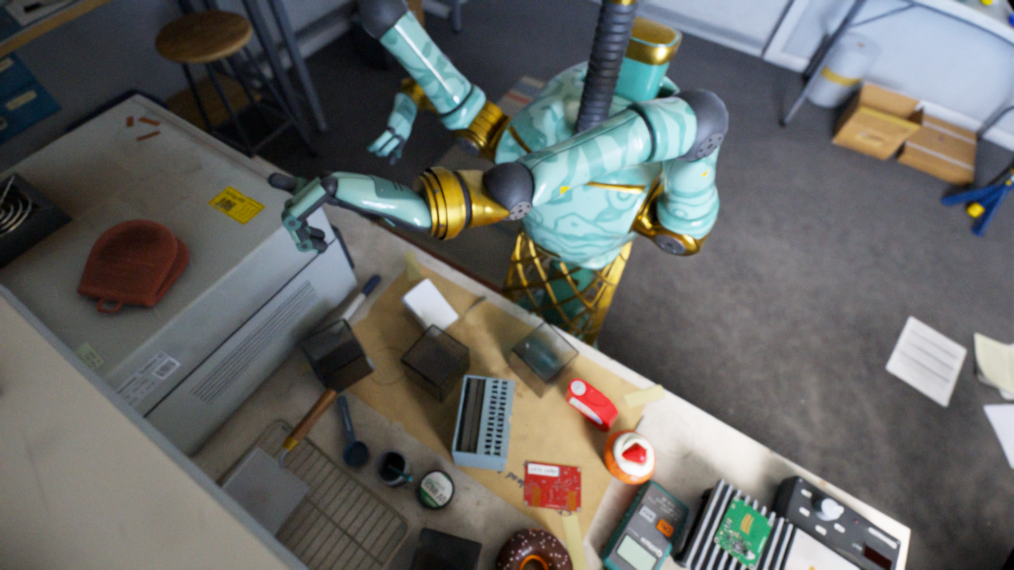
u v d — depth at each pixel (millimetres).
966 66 2198
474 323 804
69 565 199
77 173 641
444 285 845
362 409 717
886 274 1844
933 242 1945
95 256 534
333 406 718
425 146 2185
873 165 2202
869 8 2261
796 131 2326
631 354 1622
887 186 2125
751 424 1495
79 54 1708
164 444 235
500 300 832
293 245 630
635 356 1618
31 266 553
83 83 1764
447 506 644
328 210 939
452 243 1866
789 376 1591
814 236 1944
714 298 1759
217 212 608
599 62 561
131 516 211
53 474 219
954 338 1690
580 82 720
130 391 513
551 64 2589
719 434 710
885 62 2381
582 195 653
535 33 2766
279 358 730
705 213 589
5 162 1668
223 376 638
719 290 1780
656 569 588
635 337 1659
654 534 608
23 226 554
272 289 637
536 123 676
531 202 421
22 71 1169
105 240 541
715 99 439
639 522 615
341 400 700
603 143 417
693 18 2801
